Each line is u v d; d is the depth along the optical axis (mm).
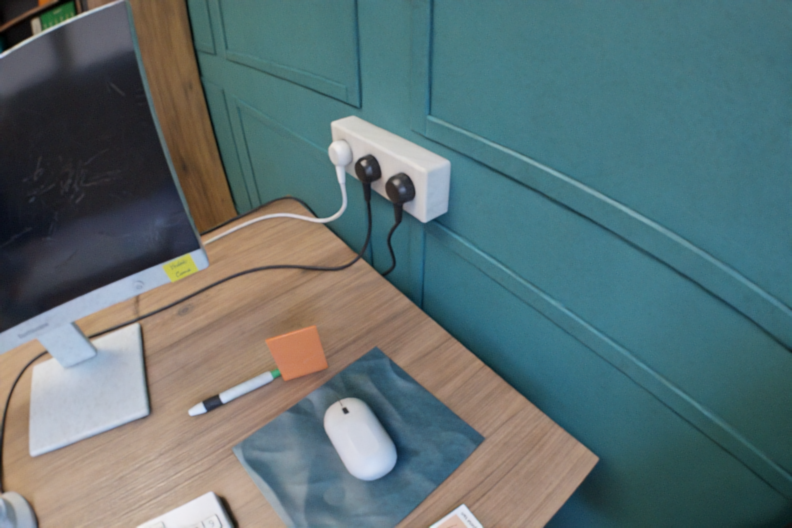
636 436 403
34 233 292
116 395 414
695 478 343
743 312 243
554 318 430
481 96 377
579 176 332
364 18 451
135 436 385
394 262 584
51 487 300
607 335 383
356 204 711
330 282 603
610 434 440
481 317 560
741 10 157
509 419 431
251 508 340
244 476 368
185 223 402
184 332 517
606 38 248
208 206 1600
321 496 356
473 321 581
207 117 1384
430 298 653
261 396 448
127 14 242
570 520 618
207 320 537
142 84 290
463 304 582
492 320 541
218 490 351
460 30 352
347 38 488
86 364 443
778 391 234
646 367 350
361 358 494
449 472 380
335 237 690
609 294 361
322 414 431
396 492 363
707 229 253
